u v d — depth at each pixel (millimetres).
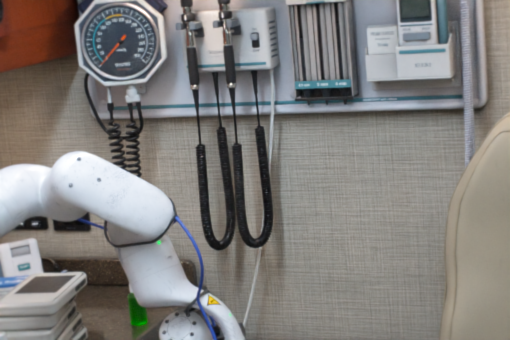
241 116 2402
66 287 2116
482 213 2098
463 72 2156
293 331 2463
